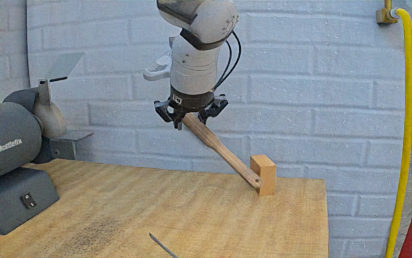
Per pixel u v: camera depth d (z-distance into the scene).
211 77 0.565
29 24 0.853
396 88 0.679
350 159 0.752
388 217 0.767
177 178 0.756
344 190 0.777
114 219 0.569
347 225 0.801
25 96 0.640
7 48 0.813
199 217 0.579
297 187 0.691
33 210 0.562
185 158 0.853
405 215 0.752
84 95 0.872
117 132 0.879
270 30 0.713
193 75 0.544
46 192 0.608
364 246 0.806
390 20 0.583
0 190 0.521
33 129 0.586
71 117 0.902
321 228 0.522
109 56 0.822
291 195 0.654
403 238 0.770
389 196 0.752
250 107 0.776
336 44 0.687
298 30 0.698
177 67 0.542
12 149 0.532
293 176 0.799
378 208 0.768
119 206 0.619
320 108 0.737
